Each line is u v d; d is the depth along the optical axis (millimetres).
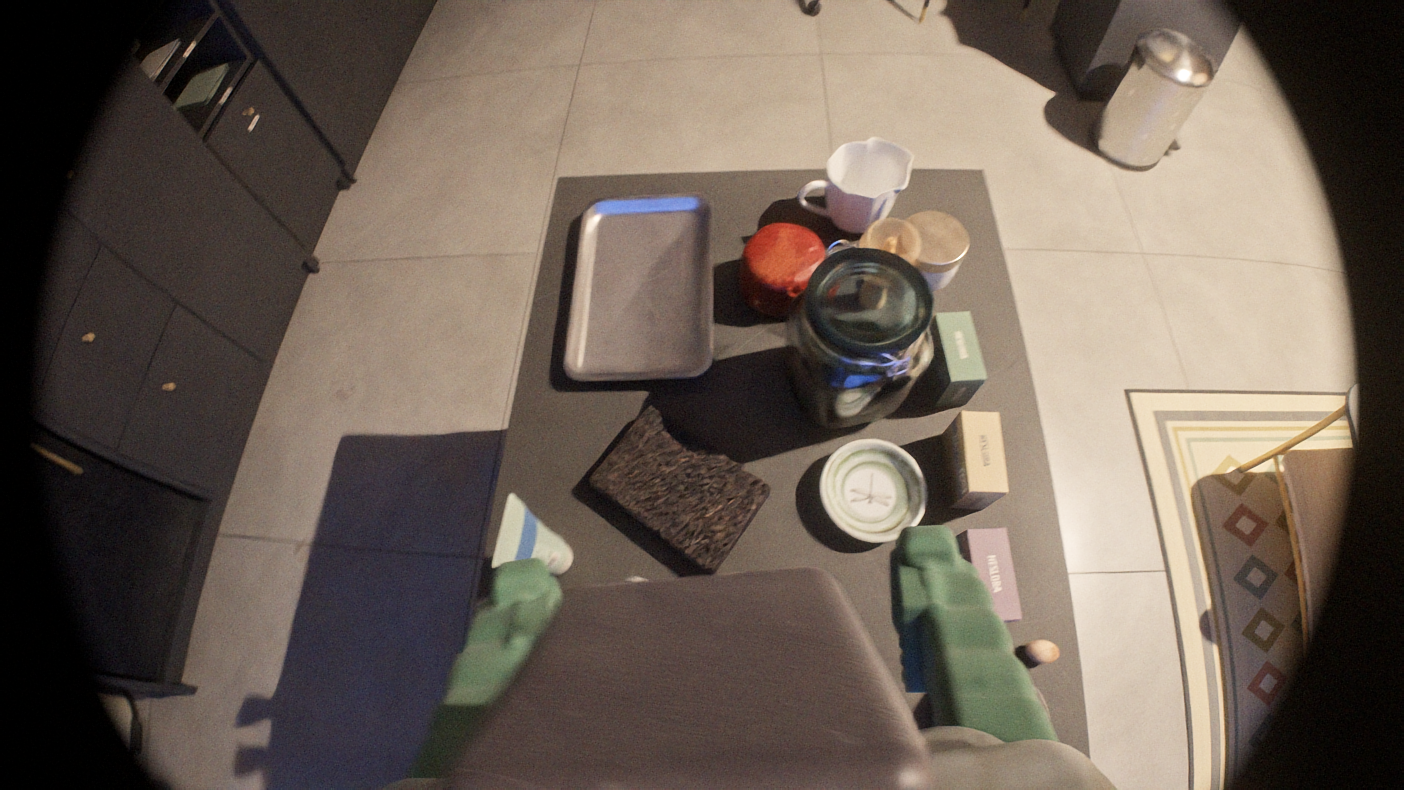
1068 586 490
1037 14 2044
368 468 1481
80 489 997
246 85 1423
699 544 513
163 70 1190
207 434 1354
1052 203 1648
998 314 610
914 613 125
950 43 1991
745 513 521
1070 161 1713
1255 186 1626
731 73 2002
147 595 1155
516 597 151
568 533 552
